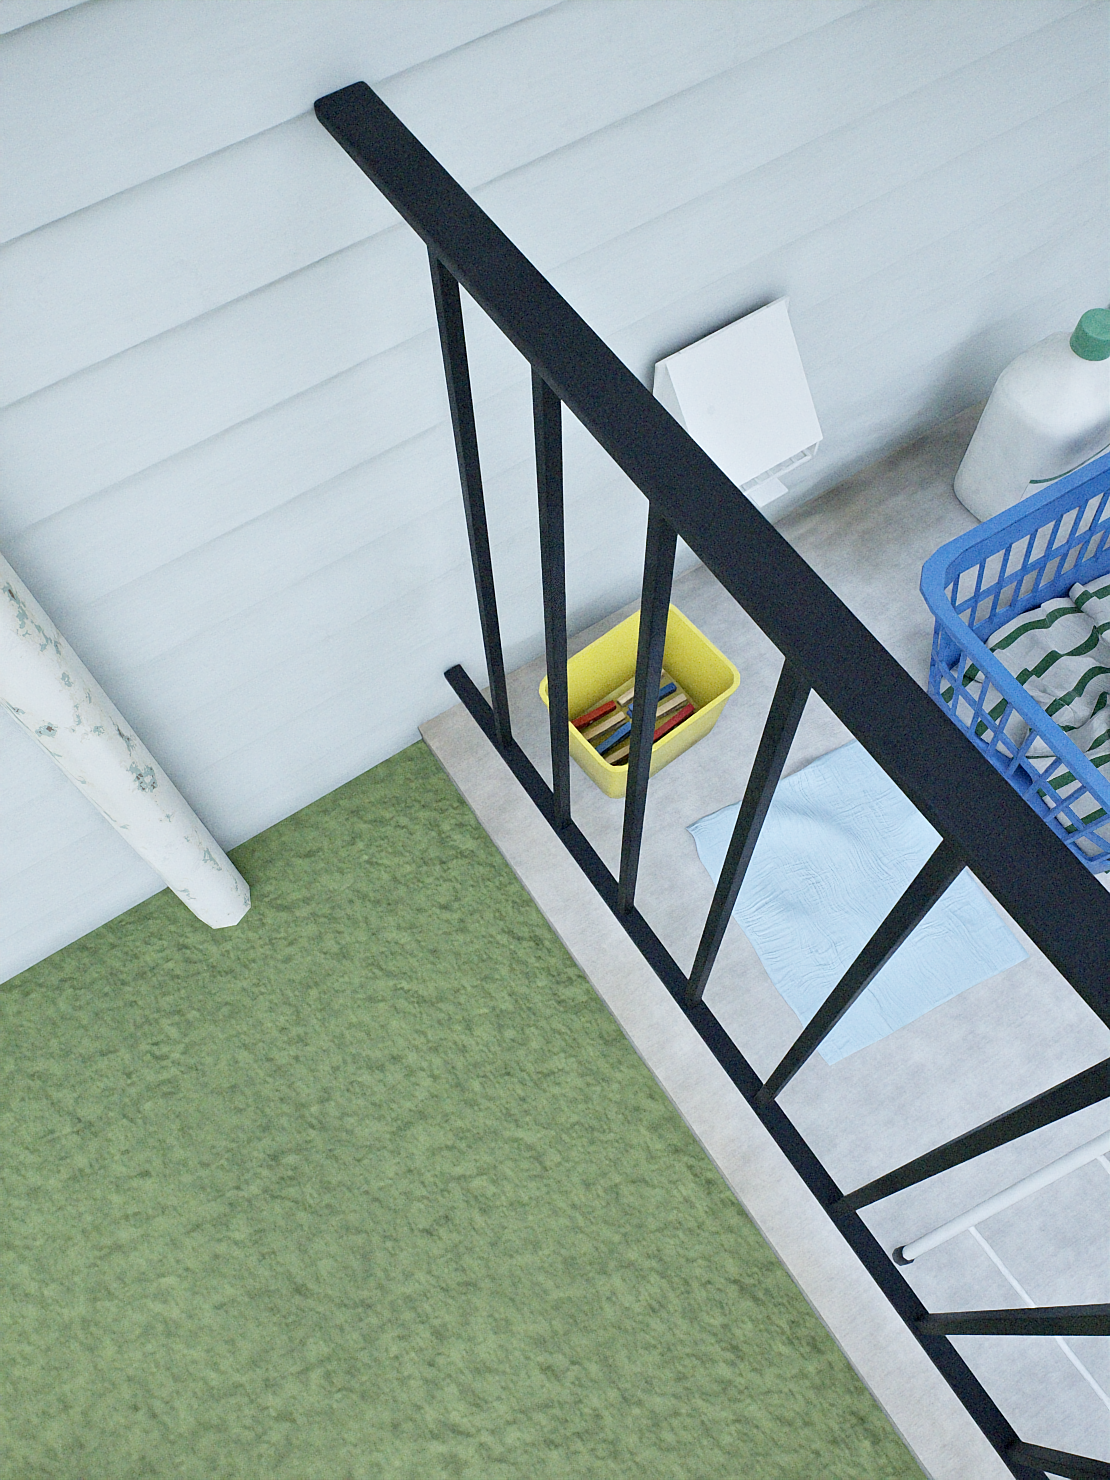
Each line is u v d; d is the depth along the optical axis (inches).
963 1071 53.32
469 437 36.93
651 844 58.41
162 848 48.90
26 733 44.55
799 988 55.05
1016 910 21.14
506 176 37.26
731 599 64.61
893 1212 50.78
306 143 32.34
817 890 57.12
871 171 47.32
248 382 37.34
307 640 49.76
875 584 64.86
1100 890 21.12
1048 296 65.43
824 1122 52.46
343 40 30.46
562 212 39.52
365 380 40.48
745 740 60.83
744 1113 52.70
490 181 37.06
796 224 47.07
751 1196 51.17
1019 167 53.35
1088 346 57.42
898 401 64.44
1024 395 59.21
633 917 52.62
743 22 37.60
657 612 30.50
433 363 41.64
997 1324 36.33
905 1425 47.29
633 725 36.74
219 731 51.46
